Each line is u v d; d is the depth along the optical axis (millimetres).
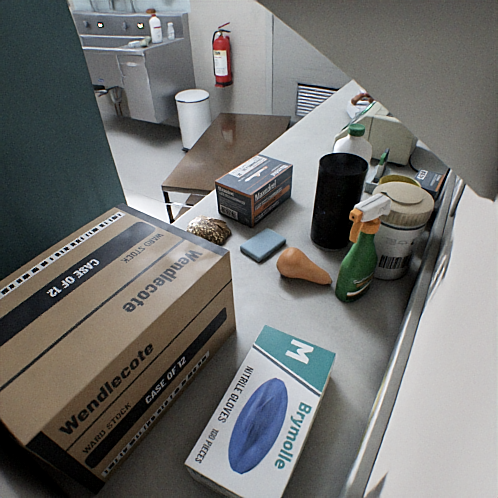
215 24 2819
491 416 132
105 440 418
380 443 393
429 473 177
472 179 286
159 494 444
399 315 654
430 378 277
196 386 562
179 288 454
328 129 1330
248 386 487
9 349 389
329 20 271
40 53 643
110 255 509
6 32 597
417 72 260
